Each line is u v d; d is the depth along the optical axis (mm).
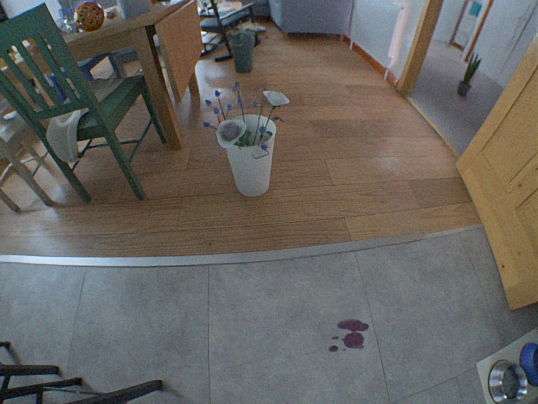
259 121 952
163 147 1332
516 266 695
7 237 923
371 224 994
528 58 599
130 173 953
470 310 718
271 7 3125
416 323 719
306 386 620
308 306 789
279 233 976
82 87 601
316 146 1312
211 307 788
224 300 805
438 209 1035
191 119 1505
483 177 971
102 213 1038
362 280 841
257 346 706
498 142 858
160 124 1253
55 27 426
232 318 765
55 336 657
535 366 507
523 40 1761
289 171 1192
